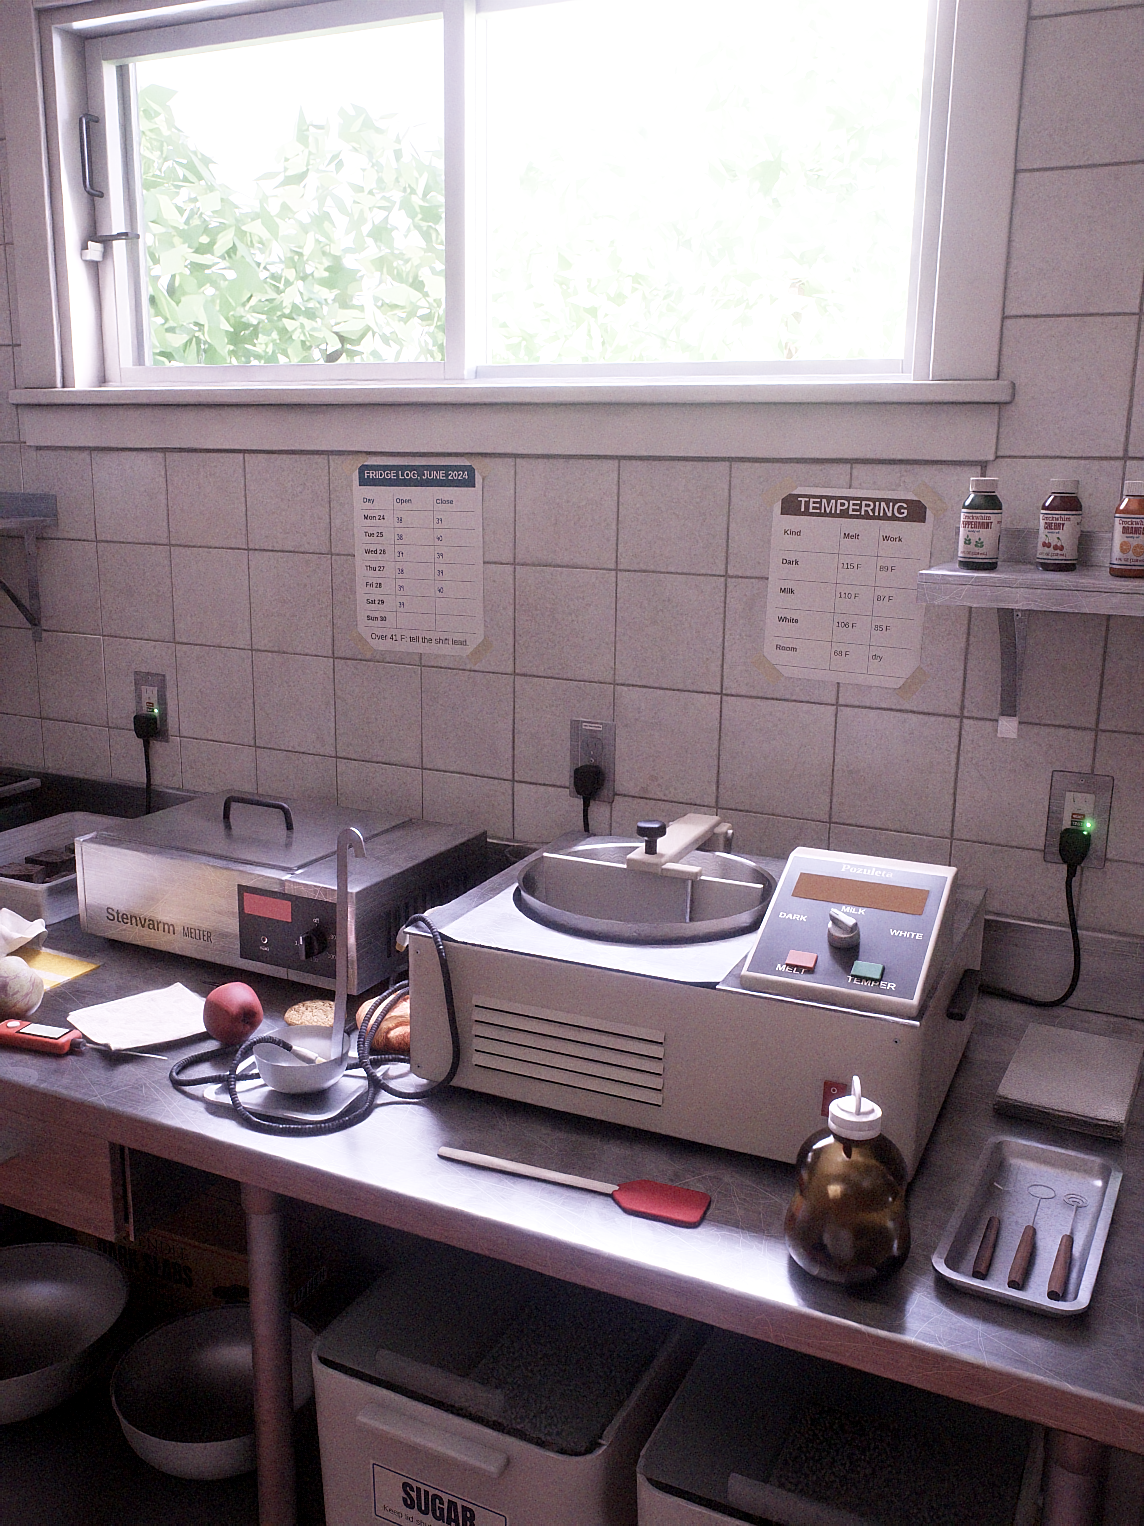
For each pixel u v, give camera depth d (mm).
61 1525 1673
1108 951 1612
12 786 2185
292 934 1639
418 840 1795
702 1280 1096
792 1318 1064
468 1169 1258
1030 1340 1026
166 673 2204
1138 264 1475
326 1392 1368
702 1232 1161
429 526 1929
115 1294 1984
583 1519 1266
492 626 1919
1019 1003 1657
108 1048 1468
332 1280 2145
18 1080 1422
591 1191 1223
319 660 2063
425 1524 1346
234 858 1690
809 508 1685
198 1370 1897
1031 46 1478
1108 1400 965
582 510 1822
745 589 1744
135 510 2164
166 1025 1539
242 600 2106
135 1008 1584
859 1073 1198
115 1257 2091
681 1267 1111
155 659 2208
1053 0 1460
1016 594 1410
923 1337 1027
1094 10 1447
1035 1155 1274
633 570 1809
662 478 1764
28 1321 2010
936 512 1618
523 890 1441
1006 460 1574
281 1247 1363
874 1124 1074
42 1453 1792
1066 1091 1380
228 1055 1486
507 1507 1291
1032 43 1477
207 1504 1710
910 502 1629
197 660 2169
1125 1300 1076
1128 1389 973
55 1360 1967
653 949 1331
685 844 1524
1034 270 1521
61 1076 1431
